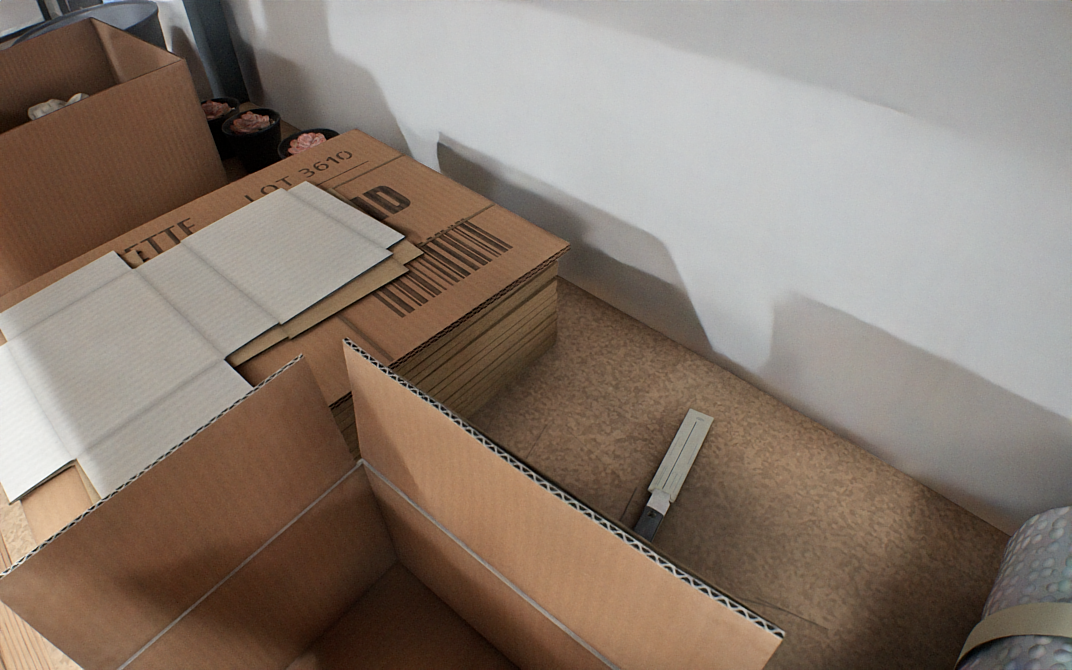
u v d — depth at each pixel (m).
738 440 0.575
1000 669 0.315
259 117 0.953
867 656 0.429
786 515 0.517
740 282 0.602
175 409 0.445
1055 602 0.322
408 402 0.326
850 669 0.423
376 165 0.697
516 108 0.703
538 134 0.699
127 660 0.318
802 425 0.583
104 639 0.303
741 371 0.661
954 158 0.407
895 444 0.562
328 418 0.376
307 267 0.558
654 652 0.274
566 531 0.279
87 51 0.932
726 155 0.541
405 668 0.441
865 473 0.540
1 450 0.421
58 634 0.283
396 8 0.764
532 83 0.665
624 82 0.579
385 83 0.867
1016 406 0.458
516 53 0.659
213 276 0.556
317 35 0.932
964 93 0.382
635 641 0.281
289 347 0.495
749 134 0.515
